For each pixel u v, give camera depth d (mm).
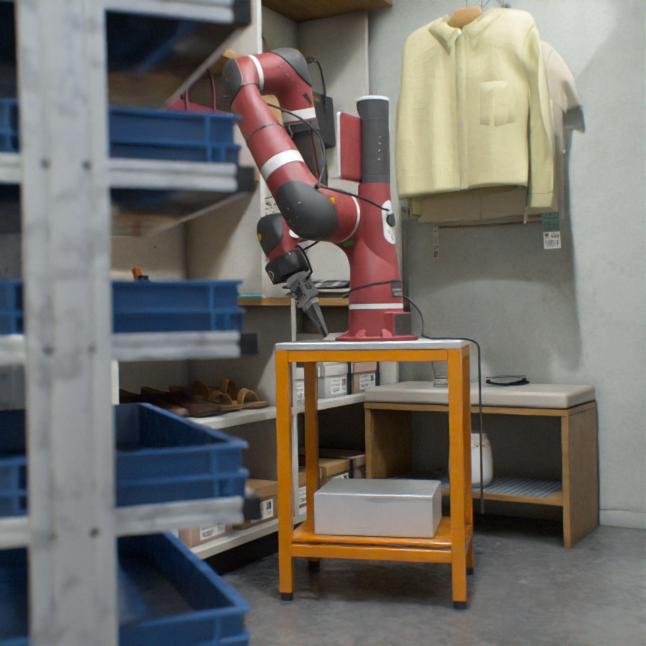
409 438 3326
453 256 3293
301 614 2182
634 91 2980
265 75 2365
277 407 2284
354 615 2168
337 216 2265
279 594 2341
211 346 1044
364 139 2356
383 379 3391
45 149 941
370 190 2350
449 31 2848
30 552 953
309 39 3523
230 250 2872
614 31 3008
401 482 2451
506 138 2770
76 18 945
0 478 977
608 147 3022
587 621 2104
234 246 2864
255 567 2596
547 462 3138
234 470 1067
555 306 3115
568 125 3085
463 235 3273
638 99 2974
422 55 2911
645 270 2971
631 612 2163
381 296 2324
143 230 1506
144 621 1028
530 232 3153
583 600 2256
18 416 1533
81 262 947
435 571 2525
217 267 2898
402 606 2228
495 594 2312
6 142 969
